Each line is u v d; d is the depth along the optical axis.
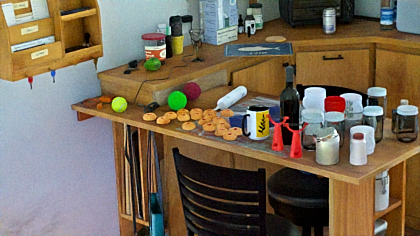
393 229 3.786
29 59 3.907
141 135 4.383
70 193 4.370
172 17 4.572
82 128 4.352
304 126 3.500
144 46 4.555
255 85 4.647
